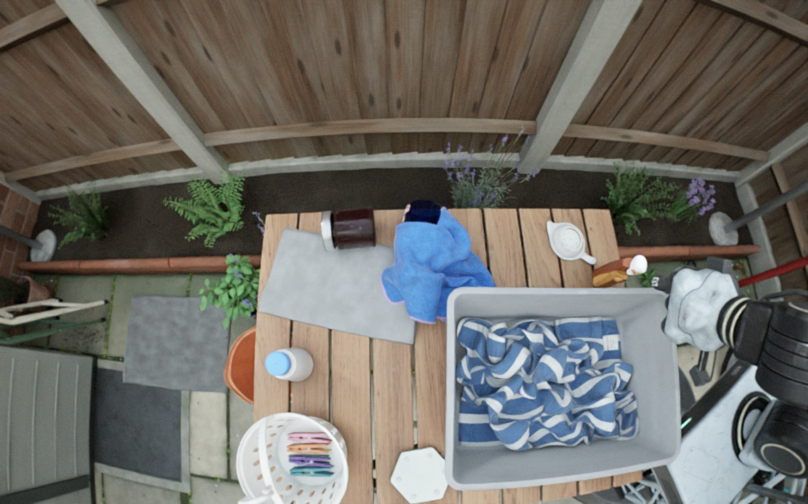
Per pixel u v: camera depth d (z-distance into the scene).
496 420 0.547
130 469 1.105
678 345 1.325
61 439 0.934
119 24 0.649
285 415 0.469
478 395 0.583
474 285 0.636
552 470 0.459
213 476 1.130
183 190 1.423
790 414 0.394
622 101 1.070
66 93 0.820
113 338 1.281
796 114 0.961
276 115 1.122
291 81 0.978
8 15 0.500
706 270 0.344
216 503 1.095
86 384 1.133
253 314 1.272
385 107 1.138
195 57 0.831
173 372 1.243
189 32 0.747
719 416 0.512
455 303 0.532
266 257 0.666
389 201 1.409
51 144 1.041
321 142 1.300
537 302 0.555
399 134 1.276
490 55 0.921
